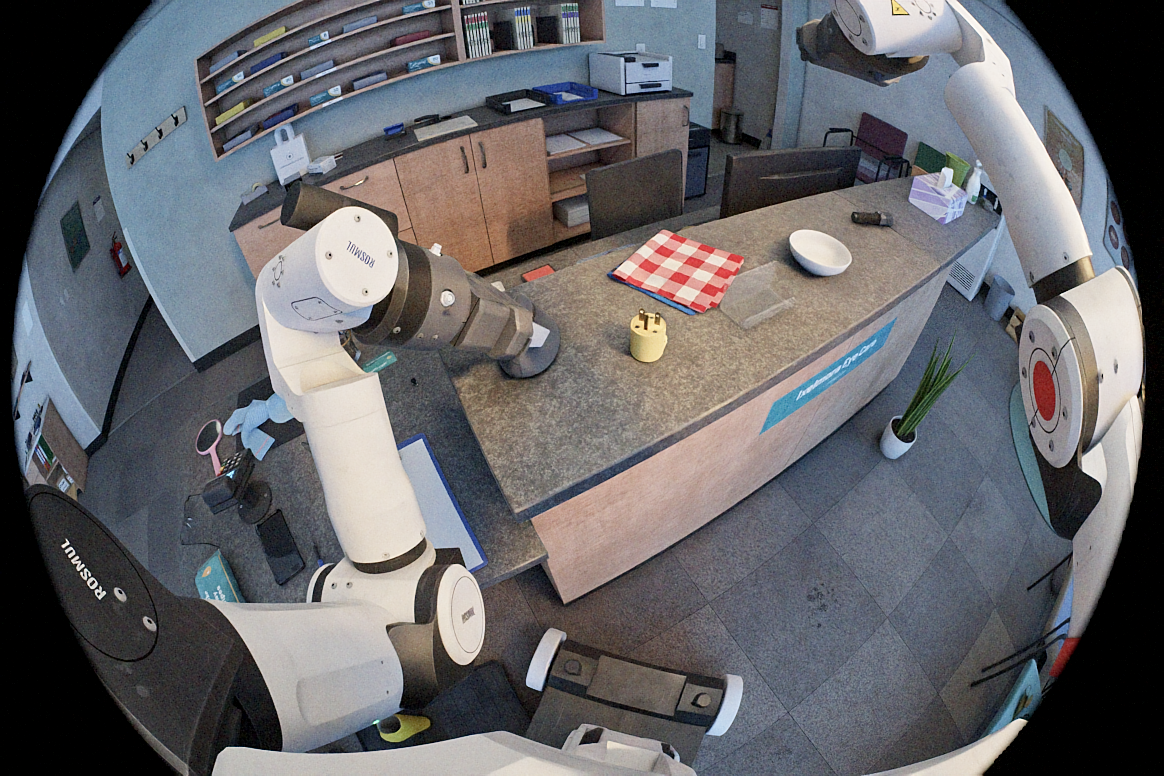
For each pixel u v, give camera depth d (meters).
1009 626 0.816
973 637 0.887
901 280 0.608
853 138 2.857
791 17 2.420
